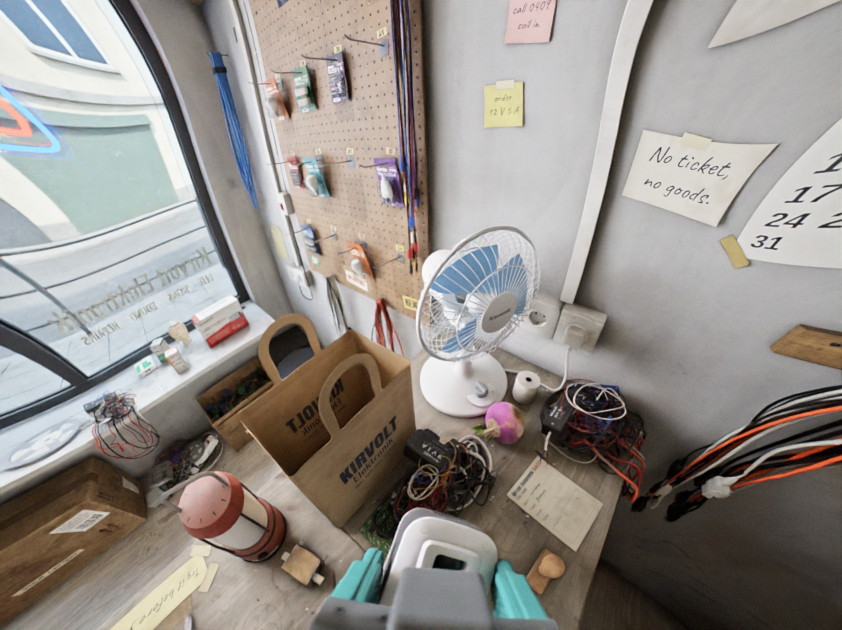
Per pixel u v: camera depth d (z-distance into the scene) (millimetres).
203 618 323
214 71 902
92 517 968
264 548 368
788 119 259
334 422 325
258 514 368
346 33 541
